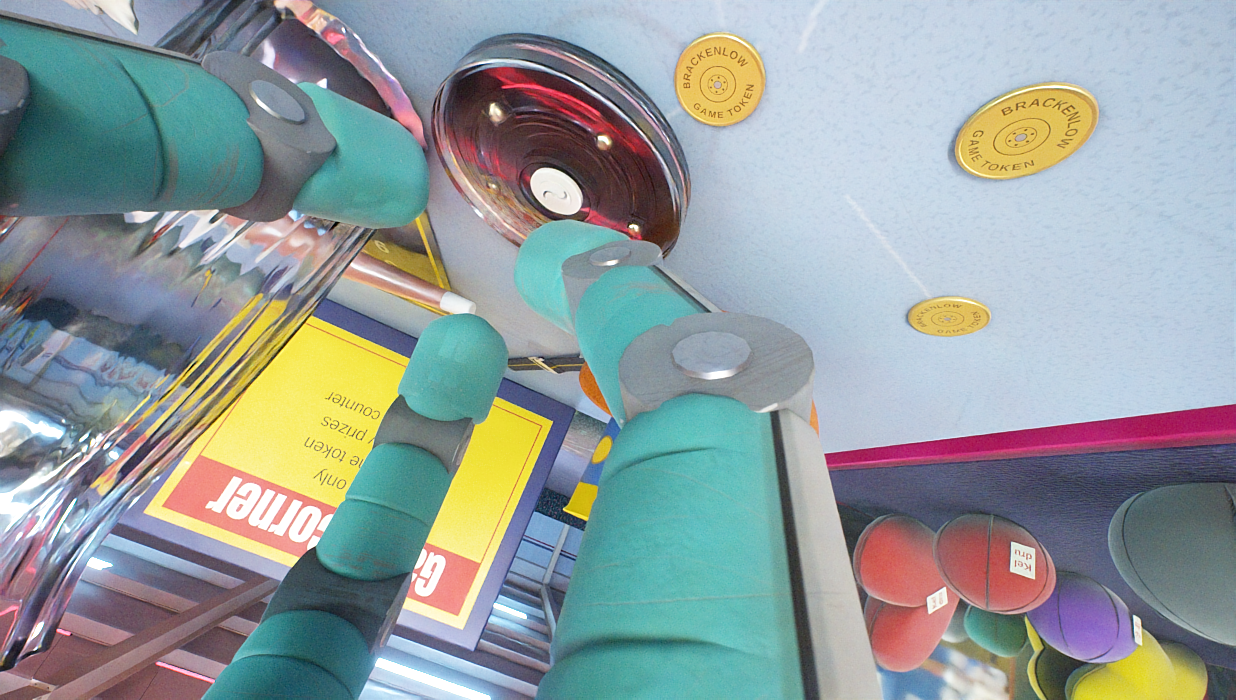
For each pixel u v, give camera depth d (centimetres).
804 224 15.4
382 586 7.5
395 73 16.1
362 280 29.6
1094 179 10.9
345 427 44.5
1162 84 8.9
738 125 13.0
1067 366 16.9
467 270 28.7
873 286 16.8
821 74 11.0
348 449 44.0
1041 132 10.3
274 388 43.9
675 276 6.0
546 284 7.6
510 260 25.4
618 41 12.1
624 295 5.5
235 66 5.9
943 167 12.0
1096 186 11.0
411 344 48.3
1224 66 8.4
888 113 11.3
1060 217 12.0
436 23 13.7
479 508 45.5
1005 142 10.8
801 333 21.3
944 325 17.1
